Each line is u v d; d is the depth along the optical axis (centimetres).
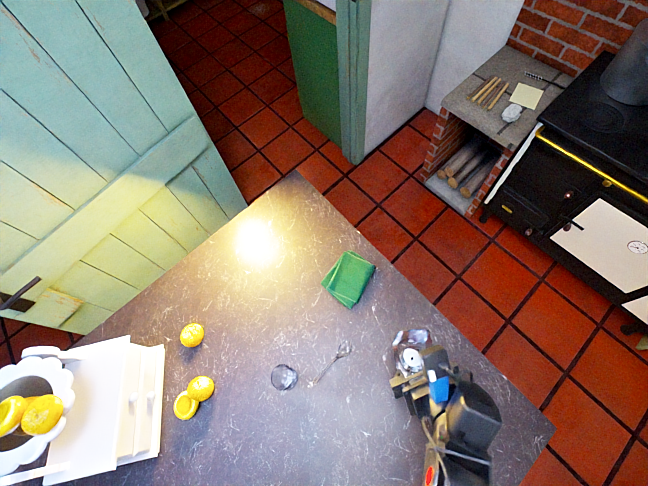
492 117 144.0
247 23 316.3
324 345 92.7
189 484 80.6
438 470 39.5
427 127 232.5
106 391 74.1
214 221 142.8
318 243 107.9
